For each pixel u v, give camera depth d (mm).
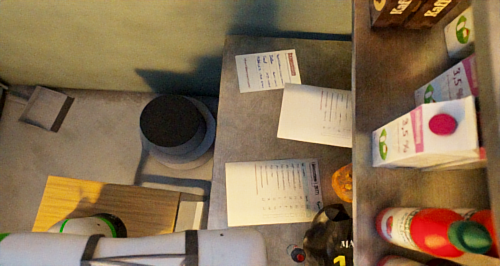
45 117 2033
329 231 1029
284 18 1171
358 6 715
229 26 1244
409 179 629
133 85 1966
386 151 574
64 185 1105
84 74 1833
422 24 685
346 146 1129
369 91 669
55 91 2045
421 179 629
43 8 1200
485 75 301
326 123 1145
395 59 687
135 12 1189
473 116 414
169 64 1627
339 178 1032
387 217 562
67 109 2050
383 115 658
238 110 1154
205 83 1859
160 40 1387
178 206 1108
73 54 1579
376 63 684
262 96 1168
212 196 1083
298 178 1099
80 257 486
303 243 1050
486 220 455
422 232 449
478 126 478
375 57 687
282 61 1200
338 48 1217
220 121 1144
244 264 511
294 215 1071
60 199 1094
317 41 1222
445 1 608
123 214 1086
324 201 1086
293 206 1077
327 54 1211
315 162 1114
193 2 1108
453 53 673
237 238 536
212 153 1940
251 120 1146
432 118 444
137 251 508
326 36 1278
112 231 991
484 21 309
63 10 1204
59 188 1102
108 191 1103
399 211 540
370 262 592
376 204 616
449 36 685
